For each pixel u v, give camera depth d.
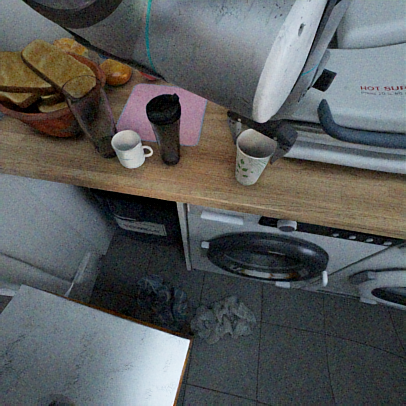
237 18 0.160
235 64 0.171
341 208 0.514
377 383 1.115
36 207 0.829
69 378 0.447
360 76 0.473
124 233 1.315
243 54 0.165
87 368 0.453
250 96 0.181
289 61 0.166
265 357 1.146
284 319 1.228
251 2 0.157
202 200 0.535
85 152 0.592
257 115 0.197
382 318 1.232
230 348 1.166
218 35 0.168
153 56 0.207
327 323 1.217
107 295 1.287
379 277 0.824
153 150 0.596
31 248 0.836
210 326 1.175
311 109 0.440
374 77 0.470
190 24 0.174
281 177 0.554
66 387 0.442
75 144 0.606
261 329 1.206
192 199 0.540
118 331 0.484
